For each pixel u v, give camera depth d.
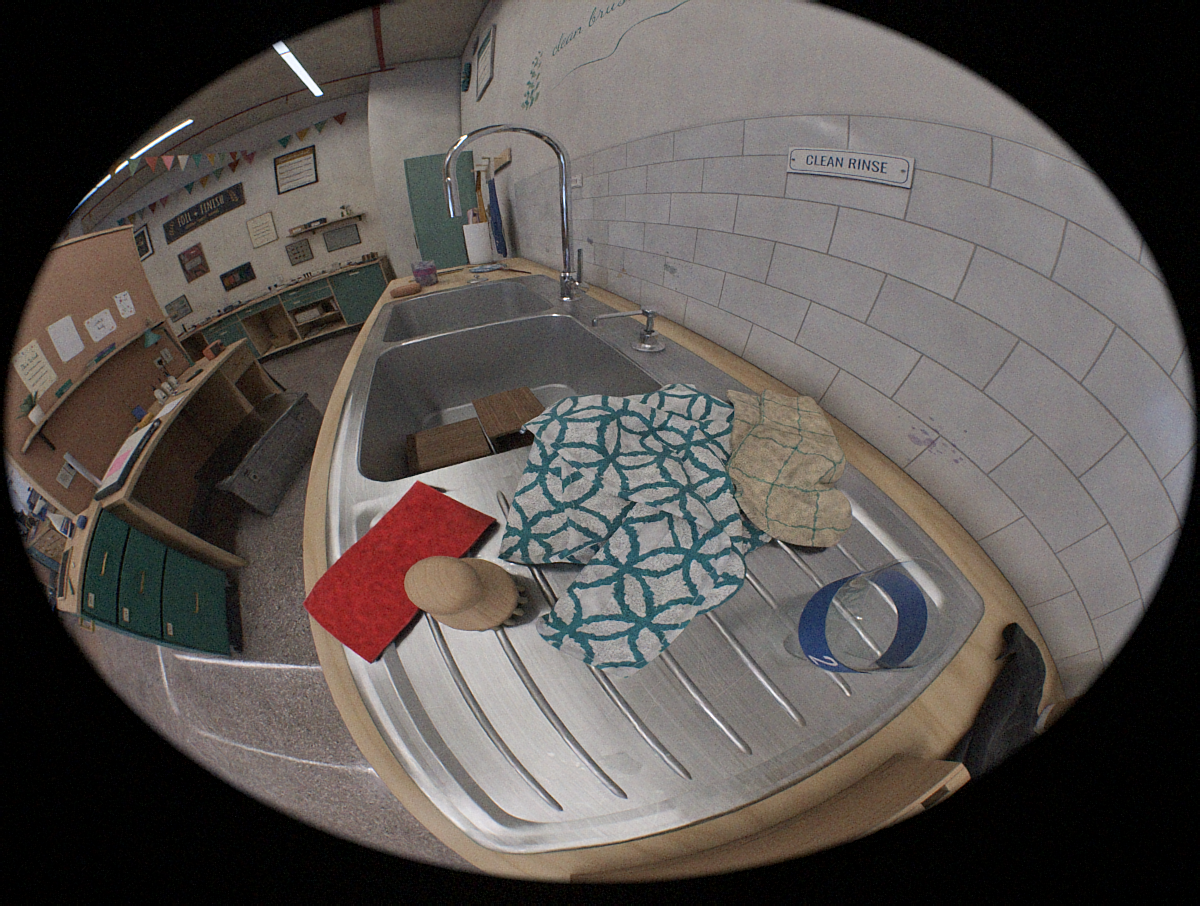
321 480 0.269
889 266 0.200
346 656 0.130
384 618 0.162
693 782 0.063
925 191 0.110
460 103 1.135
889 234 0.177
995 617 0.105
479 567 0.180
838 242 0.232
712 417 0.329
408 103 0.930
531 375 0.700
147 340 0.546
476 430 0.479
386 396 0.472
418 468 0.416
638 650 0.155
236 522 0.983
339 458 0.291
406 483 0.270
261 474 1.040
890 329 0.237
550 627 0.161
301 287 2.152
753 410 0.334
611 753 0.093
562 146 0.361
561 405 0.289
